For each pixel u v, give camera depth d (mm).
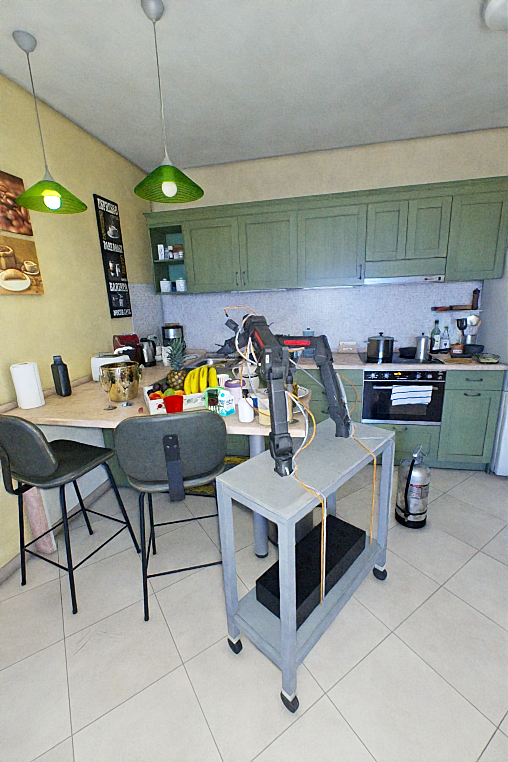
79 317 2270
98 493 2478
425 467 1958
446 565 1737
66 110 2045
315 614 1268
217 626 1461
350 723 1106
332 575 1361
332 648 1349
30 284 1868
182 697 1200
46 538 1904
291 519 952
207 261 2856
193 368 2840
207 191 3033
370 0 1363
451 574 1679
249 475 1156
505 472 2470
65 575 1772
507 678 1215
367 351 2836
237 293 3209
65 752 1060
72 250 2198
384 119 2306
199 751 1051
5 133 1724
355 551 1504
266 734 1087
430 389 2435
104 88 1853
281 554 986
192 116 2175
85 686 1246
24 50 1489
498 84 1954
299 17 1434
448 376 2449
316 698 1181
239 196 2987
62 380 1942
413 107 2169
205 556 1868
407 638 1375
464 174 2600
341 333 3102
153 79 1797
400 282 2565
